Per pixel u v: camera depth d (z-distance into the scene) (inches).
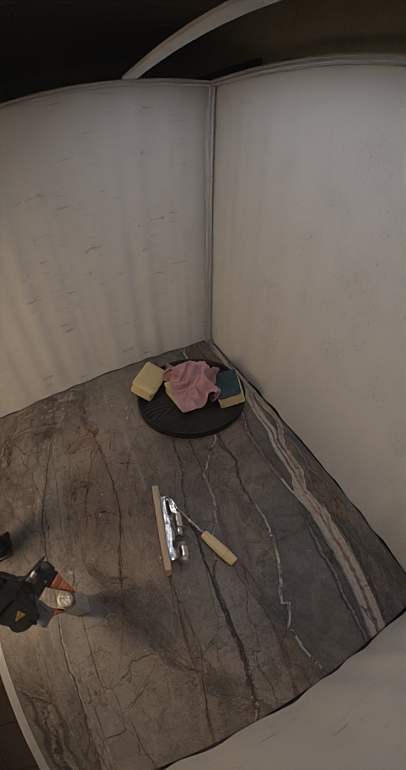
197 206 31.56
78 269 30.65
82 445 36.39
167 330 44.90
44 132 15.75
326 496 33.60
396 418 23.13
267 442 37.76
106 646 23.39
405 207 13.81
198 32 6.48
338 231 19.51
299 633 25.00
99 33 16.51
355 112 11.39
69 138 17.76
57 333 35.31
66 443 36.48
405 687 11.63
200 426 38.46
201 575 28.05
